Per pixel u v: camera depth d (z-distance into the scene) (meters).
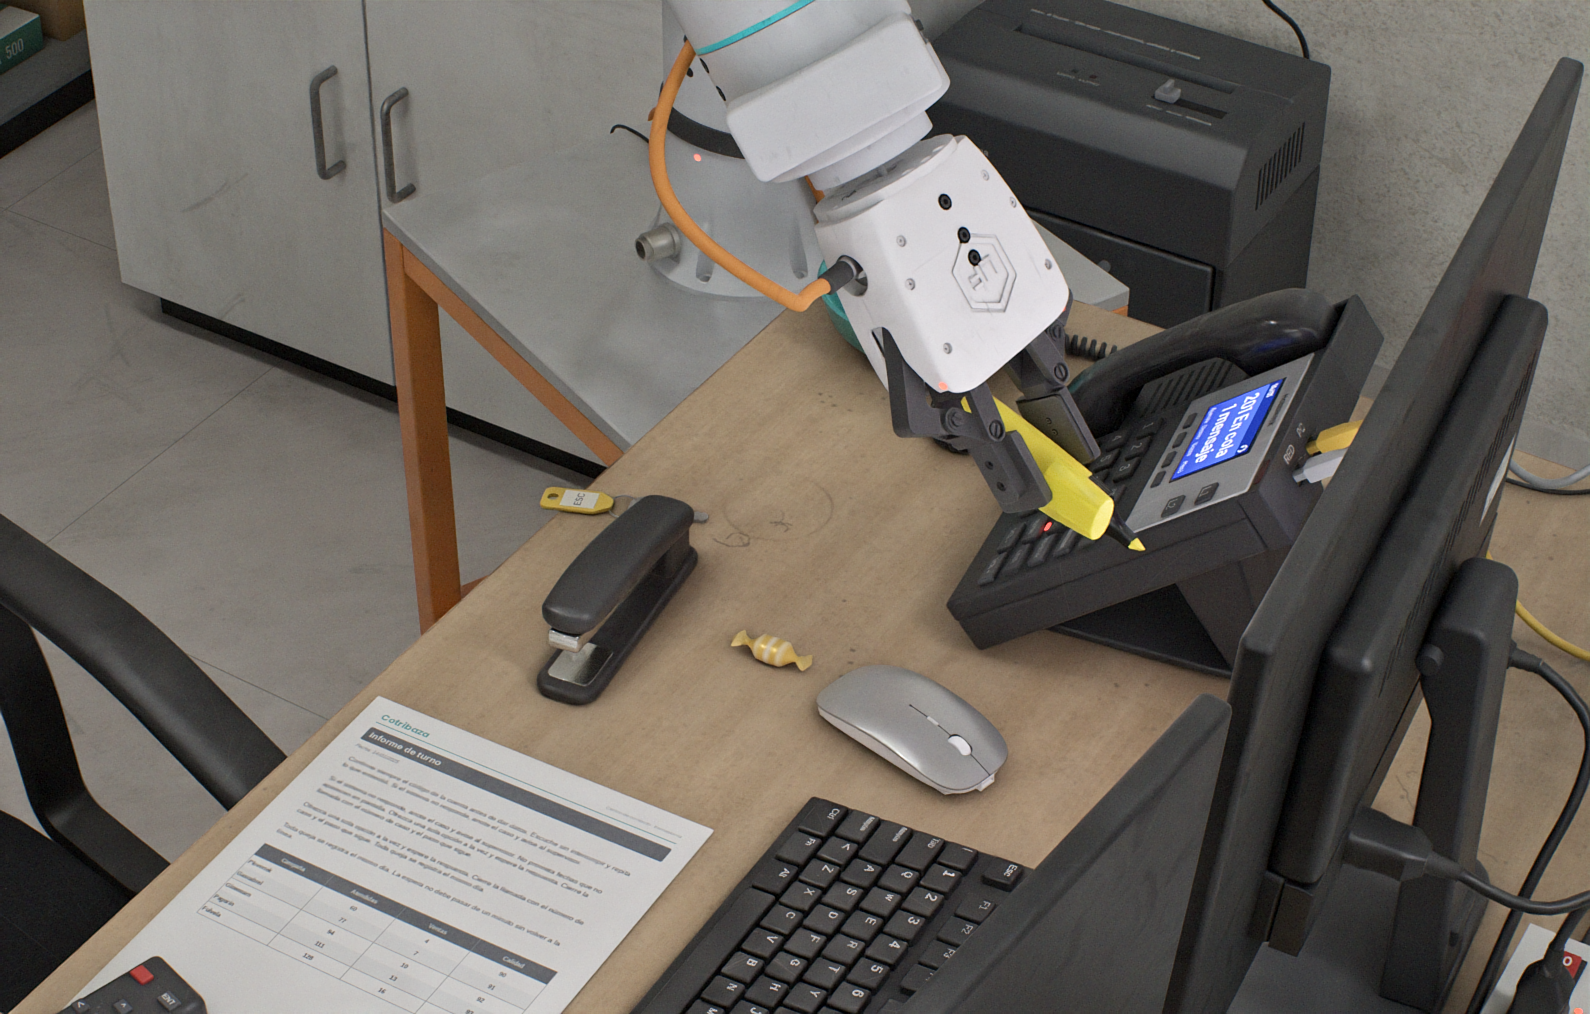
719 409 1.781
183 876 1.447
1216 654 1.583
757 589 1.640
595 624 1.536
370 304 2.915
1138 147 2.640
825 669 1.584
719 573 1.651
